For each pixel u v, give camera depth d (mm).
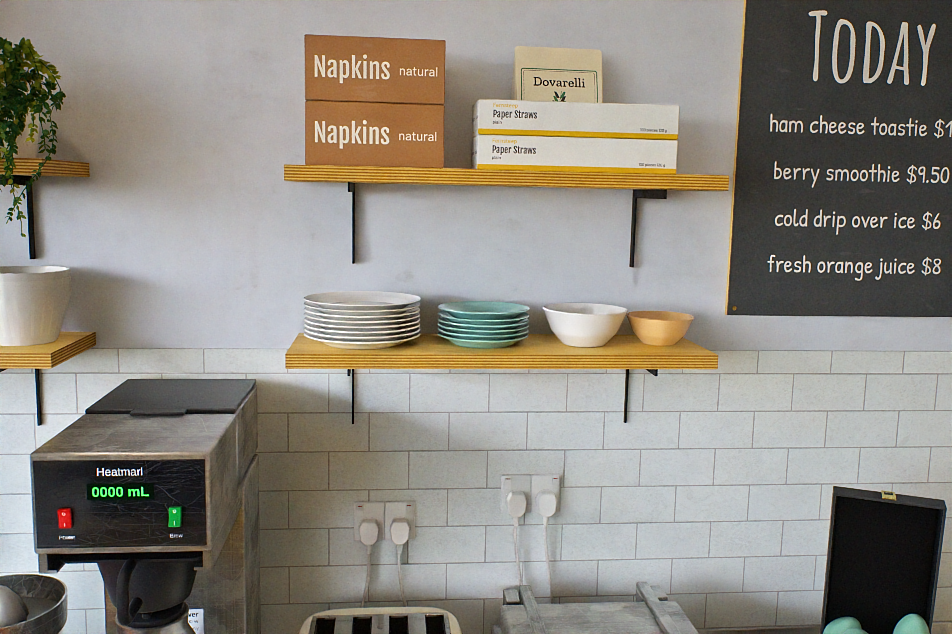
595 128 1403
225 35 1513
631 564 1715
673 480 1700
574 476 1678
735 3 1593
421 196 1584
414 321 1478
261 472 1616
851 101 1626
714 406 1687
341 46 1352
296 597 1656
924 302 1696
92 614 1621
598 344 1502
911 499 1507
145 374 1571
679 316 1588
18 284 1370
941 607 1797
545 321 1639
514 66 1521
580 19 1569
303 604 1659
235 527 1435
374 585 1668
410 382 1621
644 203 1627
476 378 1632
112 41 1496
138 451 1142
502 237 1609
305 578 1653
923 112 1643
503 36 1560
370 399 1618
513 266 1619
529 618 1477
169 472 1144
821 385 1703
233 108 1531
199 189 1544
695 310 1665
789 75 1608
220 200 1550
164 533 1154
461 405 1637
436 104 1383
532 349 1475
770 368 1688
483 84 1568
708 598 1741
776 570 1748
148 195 1536
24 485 1576
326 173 1357
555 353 1443
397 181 1369
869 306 1685
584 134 1403
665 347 1523
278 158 1550
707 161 1628
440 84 1376
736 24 1598
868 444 1730
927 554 1525
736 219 1635
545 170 1405
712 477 1707
